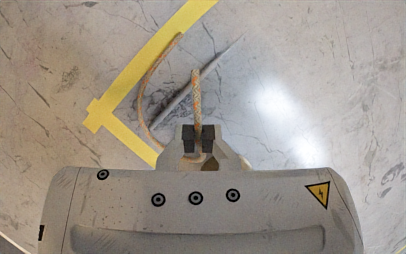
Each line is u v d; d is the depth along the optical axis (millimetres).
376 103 233
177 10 182
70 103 215
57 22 175
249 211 103
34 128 225
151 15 182
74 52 191
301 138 250
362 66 211
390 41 195
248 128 240
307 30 193
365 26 188
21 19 166
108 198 106
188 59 204
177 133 149
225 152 138
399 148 273
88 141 237
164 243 94
